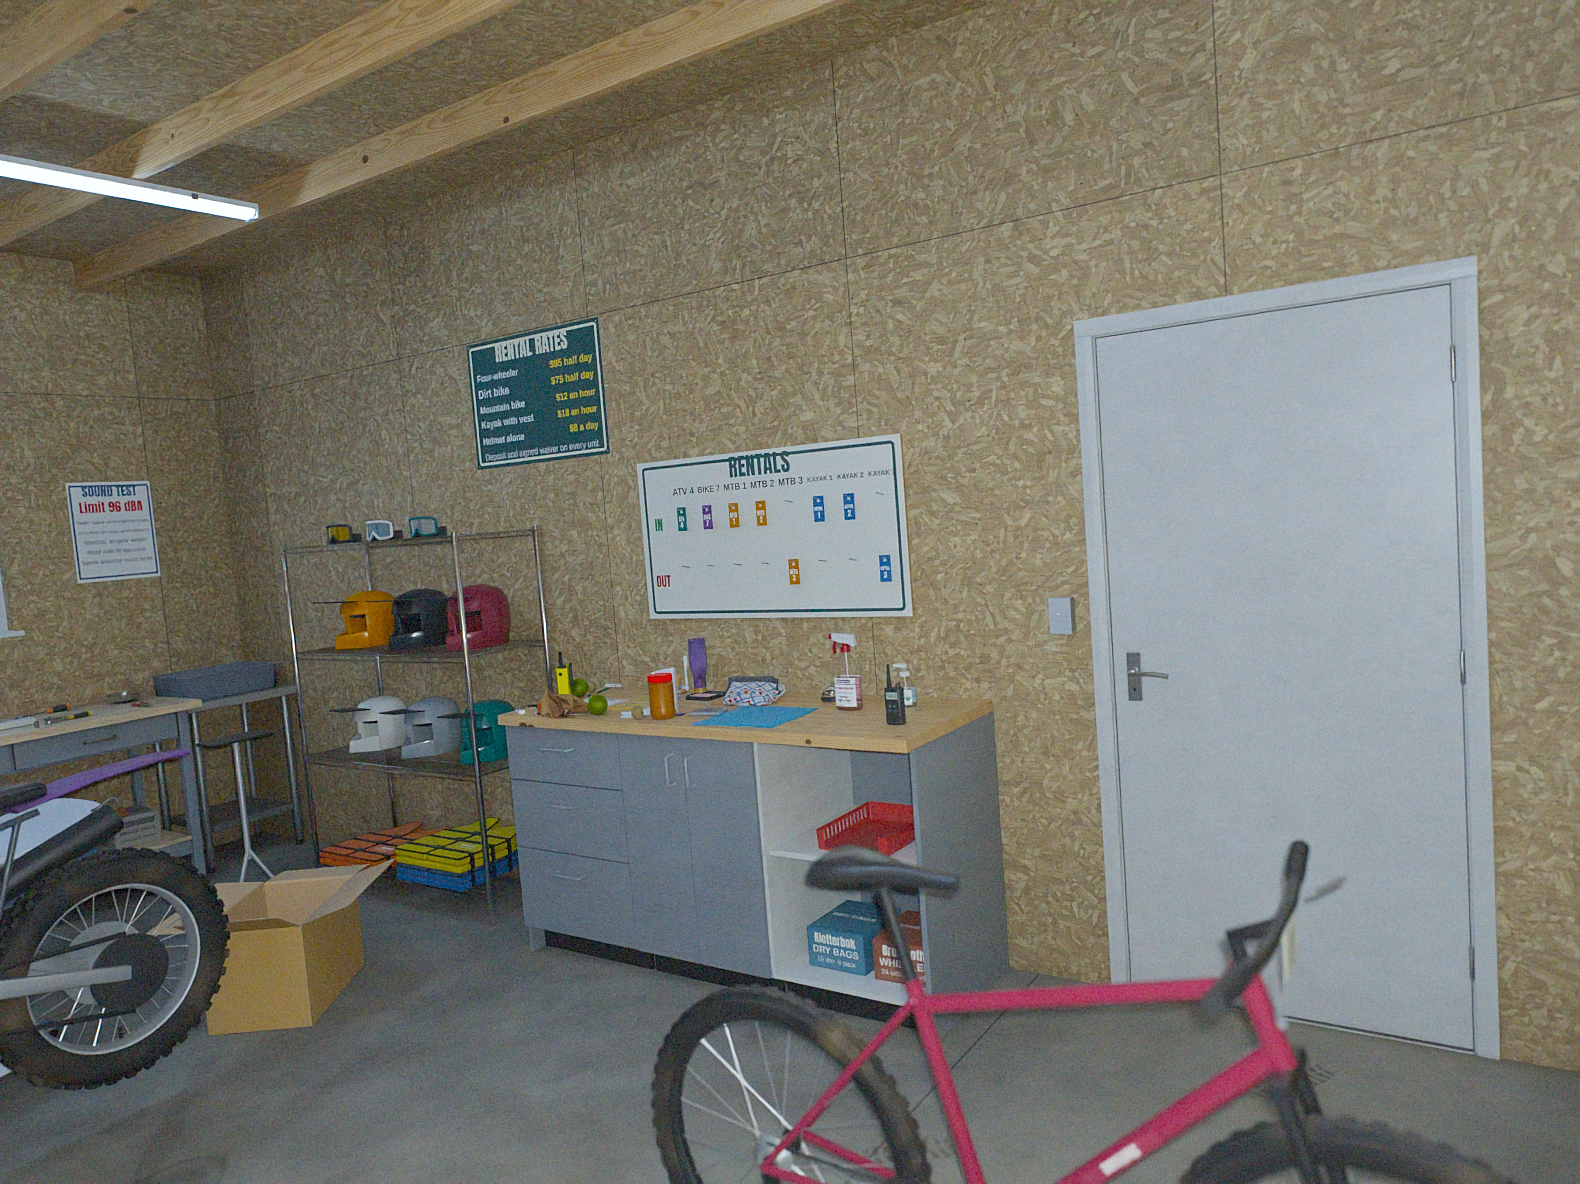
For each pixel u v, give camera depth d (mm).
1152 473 3254
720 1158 2727
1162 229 3164
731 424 4093
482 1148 2853
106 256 5271
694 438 4197
